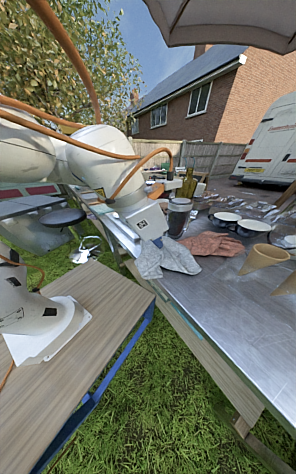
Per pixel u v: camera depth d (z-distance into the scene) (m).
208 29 0.868
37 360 0.269
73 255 1.410
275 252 0.218
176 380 0.614
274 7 0.799
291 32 0.928
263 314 0.226
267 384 0.157
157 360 0.668
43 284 1.111
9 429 0.211
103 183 0.144
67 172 0.176
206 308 0.238
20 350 0.251
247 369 0.169
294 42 0.964
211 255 0.364
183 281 0.291
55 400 0.235
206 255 0.365
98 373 0.263
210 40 0.903
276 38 0.945
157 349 0.708
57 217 0.973
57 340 0.277
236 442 0.478
